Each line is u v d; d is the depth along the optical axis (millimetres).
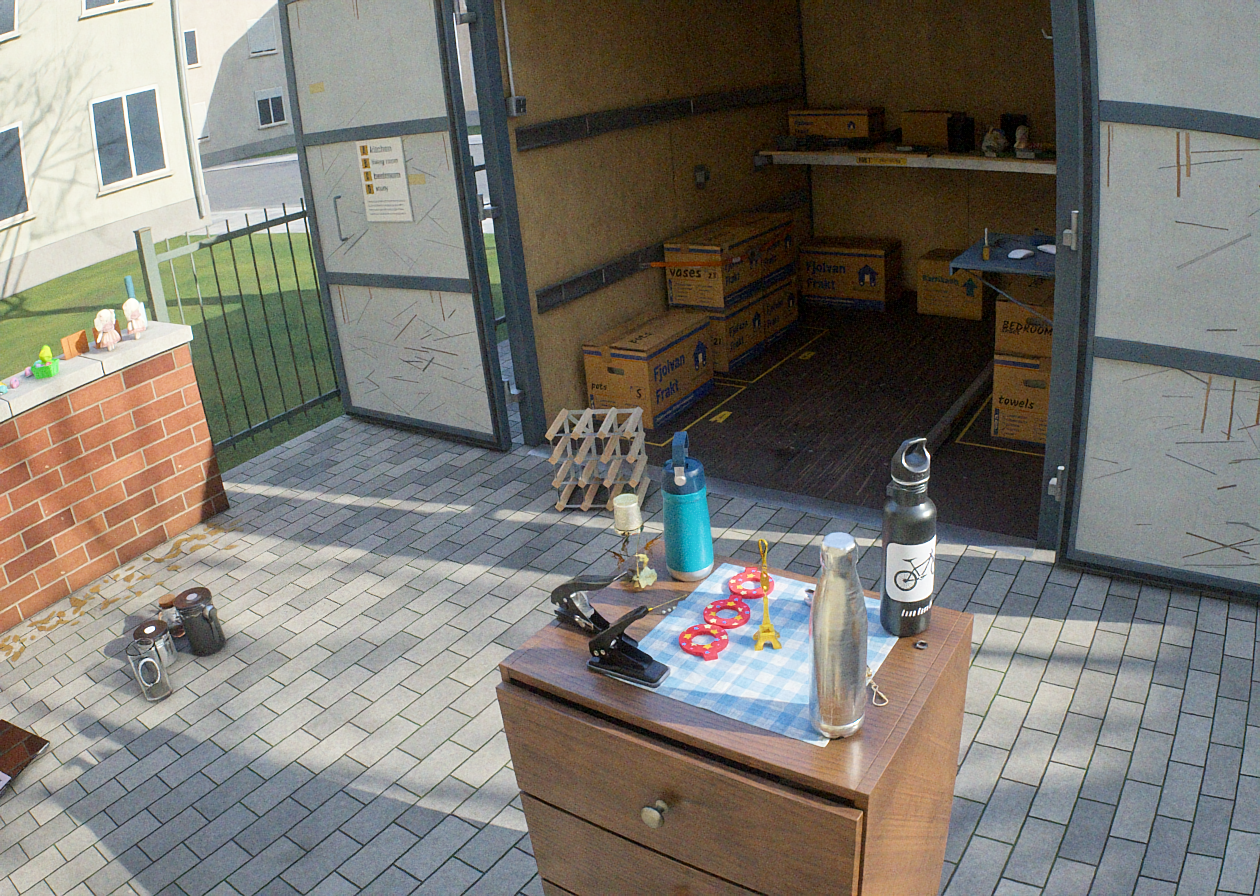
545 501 3629
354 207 4088
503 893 1878
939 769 1305
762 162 5400
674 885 1252
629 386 4136
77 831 2011
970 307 5276
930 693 1161
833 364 4778
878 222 5900
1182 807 1827
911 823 1222
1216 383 2346
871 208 5890
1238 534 2444
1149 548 2634
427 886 1902
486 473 3920
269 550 3434
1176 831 1765
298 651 2794
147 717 2490
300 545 3453
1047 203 5227
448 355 4084
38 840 1954
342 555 3356
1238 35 1940
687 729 1147
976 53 5112
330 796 2183
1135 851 1745
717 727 1146
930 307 5432
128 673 2704
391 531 3503
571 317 4223
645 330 4281
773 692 1197
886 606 1271
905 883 1281
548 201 3970
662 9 4432
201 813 2116
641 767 1184
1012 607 2675
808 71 5759
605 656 1267
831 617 1029
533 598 2990
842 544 1010
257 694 2592
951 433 3864
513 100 3625
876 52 5459
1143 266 2360
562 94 3929
